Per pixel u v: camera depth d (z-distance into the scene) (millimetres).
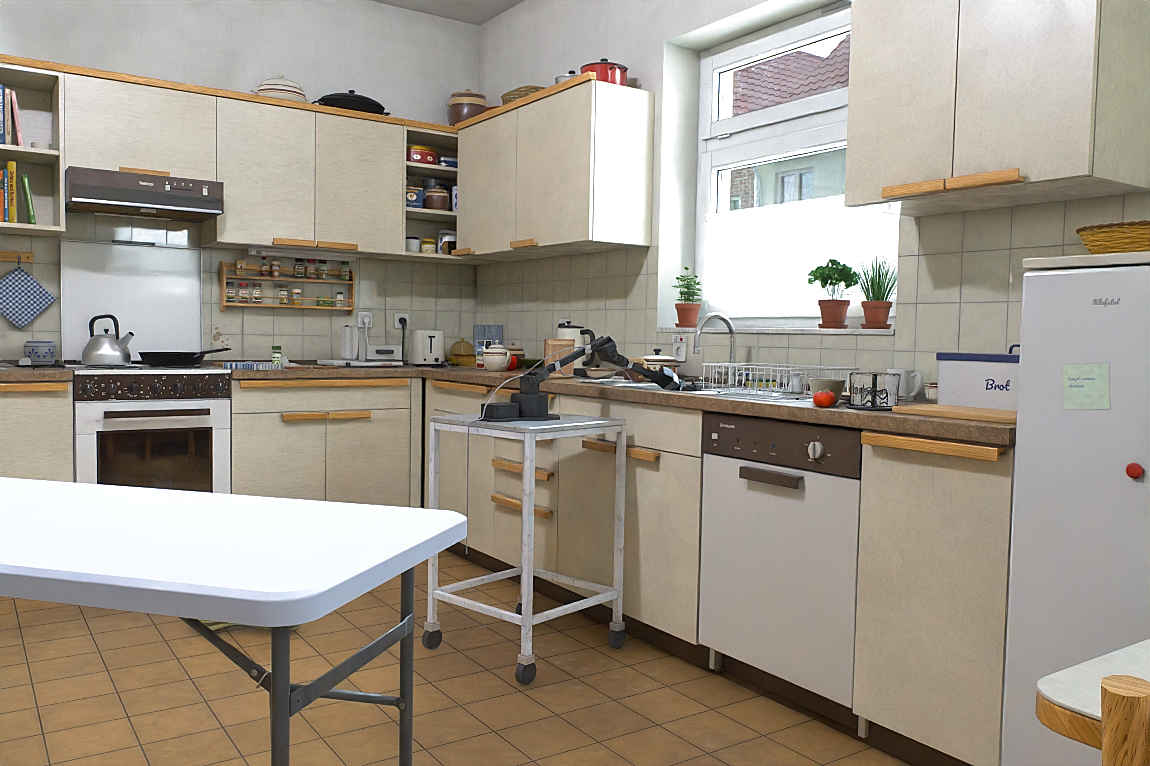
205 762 2230
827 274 3144
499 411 2880
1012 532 1948
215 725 2439
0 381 3464
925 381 2831
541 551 3593
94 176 3722
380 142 4543
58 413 3593
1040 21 2185
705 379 3635
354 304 4784
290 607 1148
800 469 2496
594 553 3294
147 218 4240
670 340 3836
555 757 2293
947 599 2121
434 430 3007
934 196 2450
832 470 2392
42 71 3719
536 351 4719
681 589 2901
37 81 3846
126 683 2714
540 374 2994
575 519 3392
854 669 2345
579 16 4358
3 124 3715
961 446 2053
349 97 4511
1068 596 1850
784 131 3562
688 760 2292
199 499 1767
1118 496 1768
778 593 2564
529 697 2669
